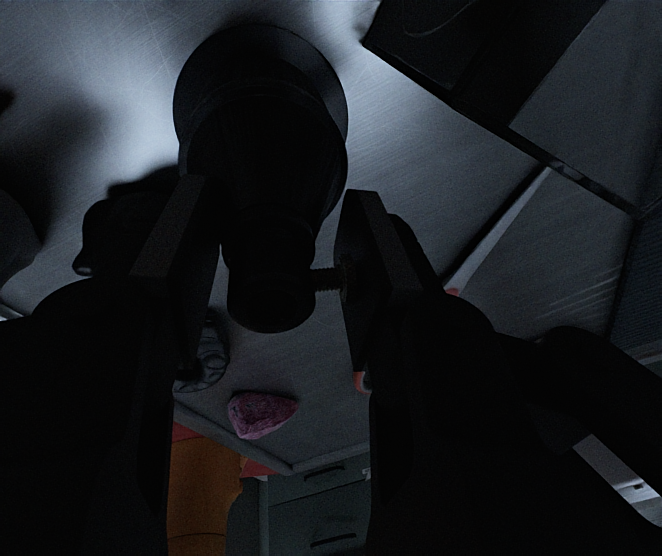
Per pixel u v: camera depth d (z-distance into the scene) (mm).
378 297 53
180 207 61
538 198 183
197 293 61
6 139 129
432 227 186
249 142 76
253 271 56
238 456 634
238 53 112
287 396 289
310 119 87
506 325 262
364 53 126
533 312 255
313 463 391
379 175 161
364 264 62
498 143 158
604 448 221
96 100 124
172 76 122
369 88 134
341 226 83
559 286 238
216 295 199
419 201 174
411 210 177
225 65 111
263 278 56
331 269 65
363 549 1073
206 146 82
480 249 193
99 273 51
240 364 248
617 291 250
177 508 537
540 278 229
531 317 260
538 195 181
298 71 112
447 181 168
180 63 120
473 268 203
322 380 279
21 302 182
